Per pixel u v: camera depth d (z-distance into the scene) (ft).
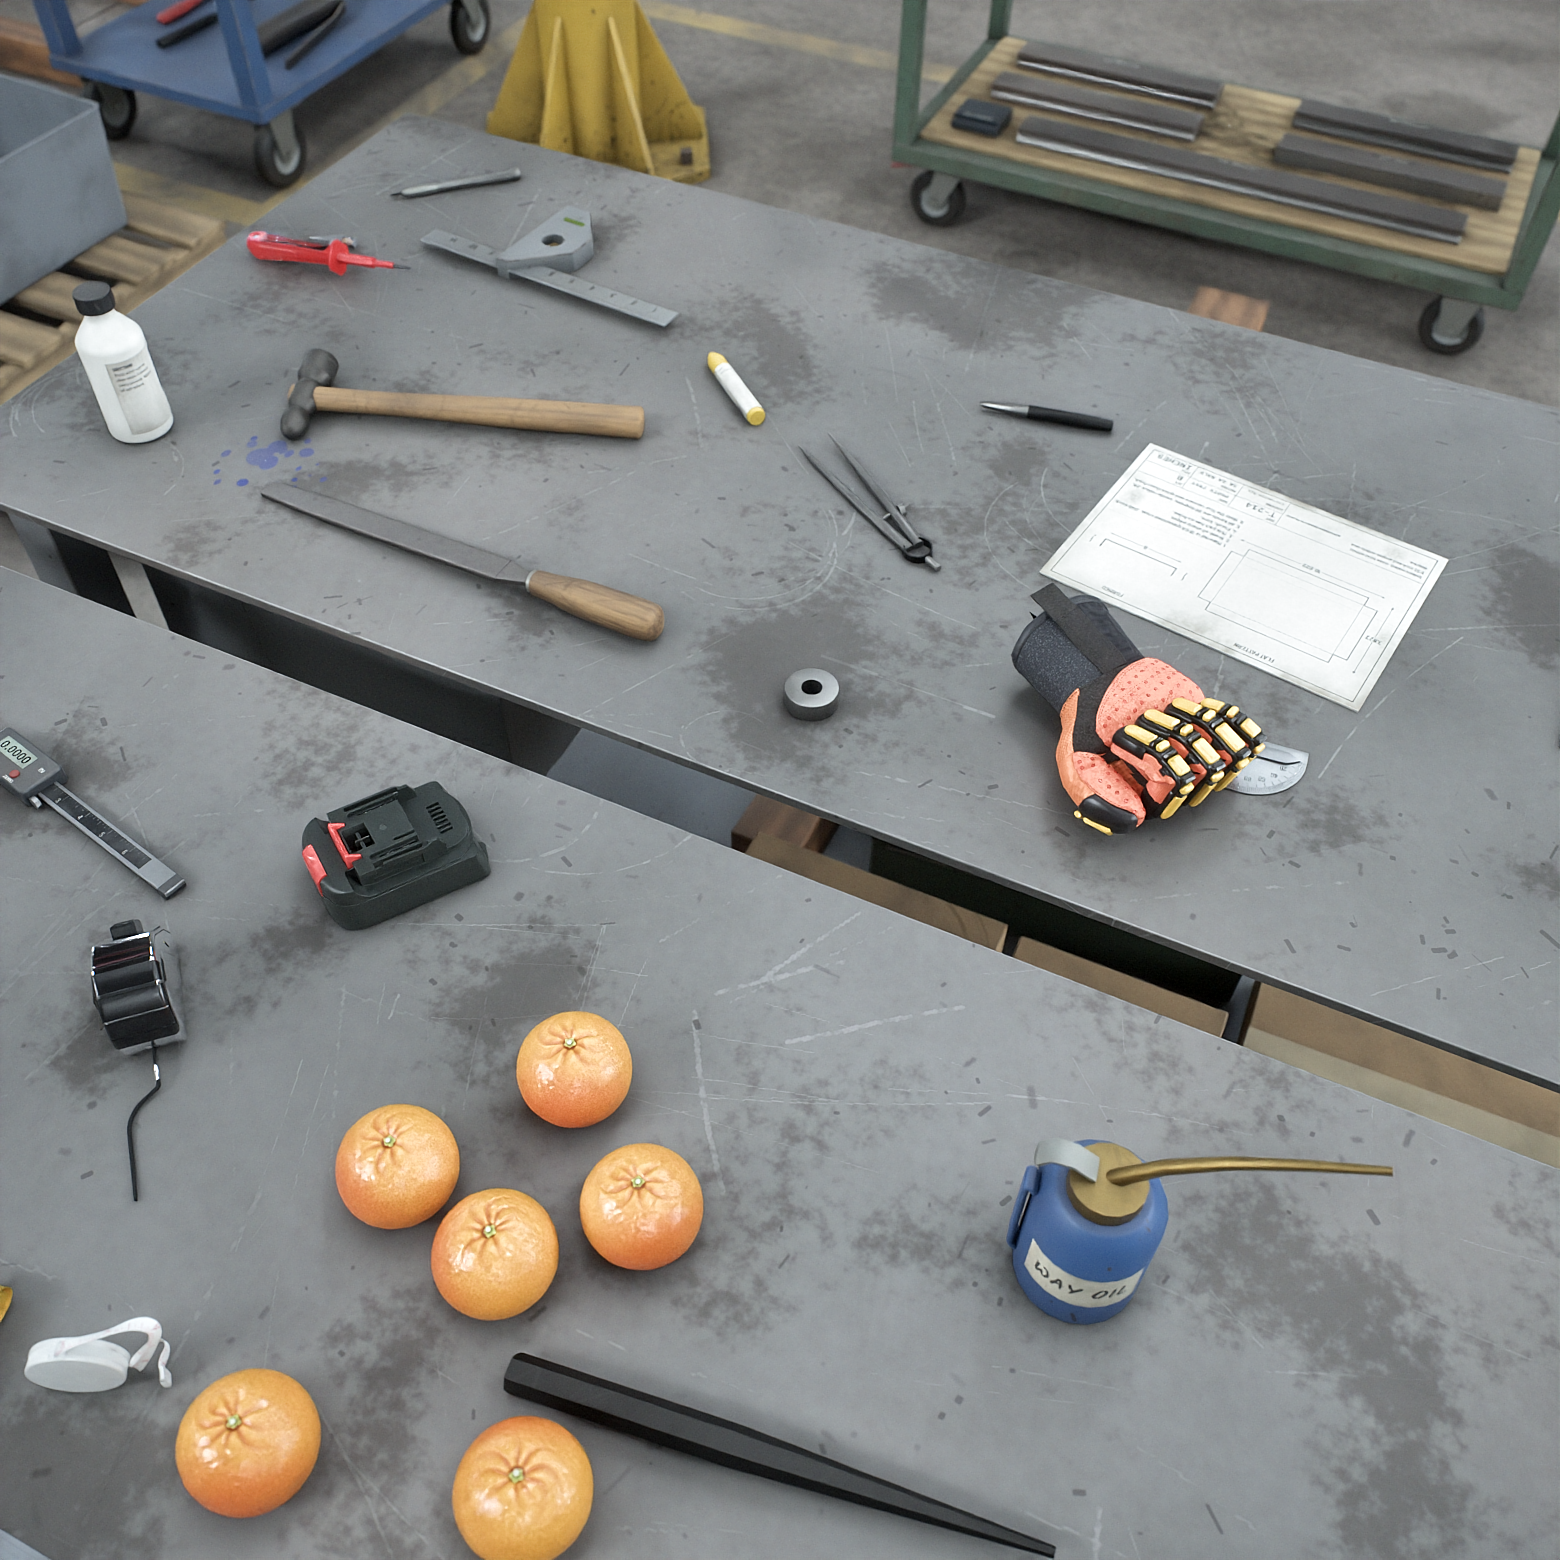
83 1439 2.591
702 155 11.315
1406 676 3.858
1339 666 3.867
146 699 3.732
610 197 5.371
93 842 3.437
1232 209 9.781
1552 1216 2.902
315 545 4.119
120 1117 2.989
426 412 4.434
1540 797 3.598
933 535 4.190
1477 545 4.200
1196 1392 2.674
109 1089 3.029
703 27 12.952
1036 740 3.691
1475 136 10.218
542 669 3.823
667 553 4.122
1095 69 10.806
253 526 4.167
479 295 4.943
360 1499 2.535
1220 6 13.415
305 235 5.169
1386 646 3.918
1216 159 9.961
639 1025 3.146
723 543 4.153
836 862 5.416
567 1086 2.858
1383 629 3.960
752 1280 2.793
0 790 3.533
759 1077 3.071
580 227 5.095
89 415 4.485
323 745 3.642
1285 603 4.020
